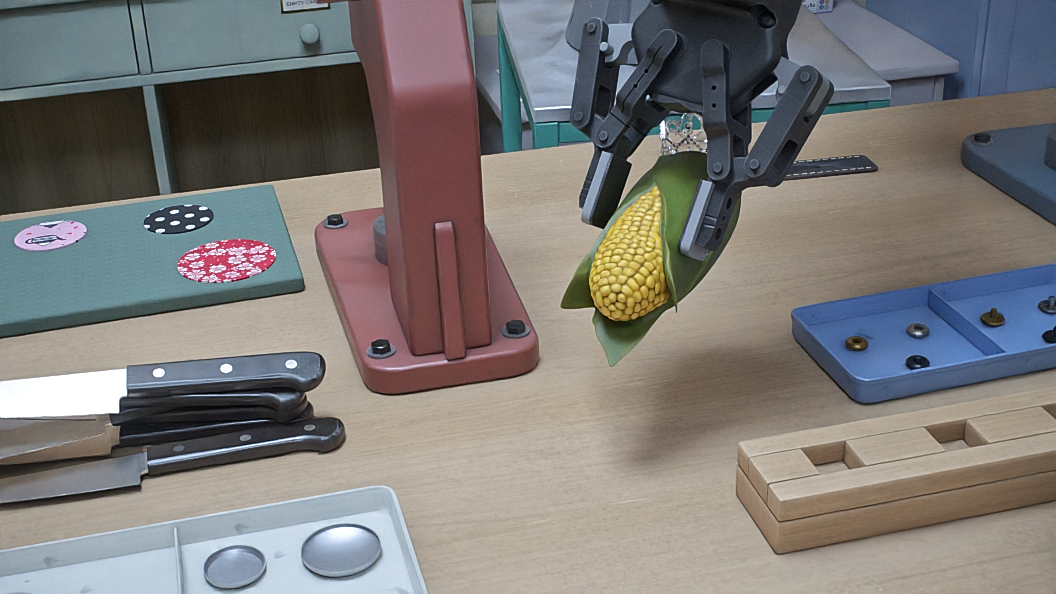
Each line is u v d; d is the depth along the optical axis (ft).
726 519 2.215
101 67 7.081
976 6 8.188
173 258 3.072
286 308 2.923
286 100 8.855
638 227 2.258
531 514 2.245
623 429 2.461
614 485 2.309
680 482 2.310
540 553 2.154
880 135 3.706
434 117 2.421
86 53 7.031
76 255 3.104
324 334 2.815
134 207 3.339
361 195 3.456
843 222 3.215
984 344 2.619
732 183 2.206
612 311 2.217
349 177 3.566
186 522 2.163
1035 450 2.170
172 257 3.077
